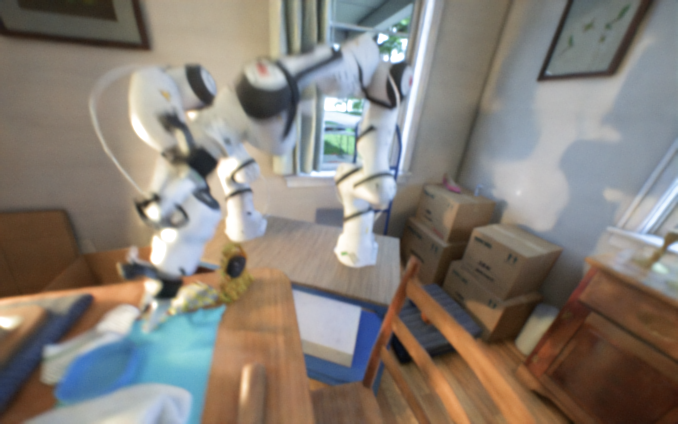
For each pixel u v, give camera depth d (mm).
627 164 1068
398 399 1087
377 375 910
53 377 435
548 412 1072
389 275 876
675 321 710
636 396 800
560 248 1238
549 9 1311
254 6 1178
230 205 978
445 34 1482
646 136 1010
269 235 1090
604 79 1121
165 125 379
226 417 401
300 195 1702
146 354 489
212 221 506
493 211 1717
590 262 877
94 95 484
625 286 812
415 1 1456
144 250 1406
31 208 1298
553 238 1365
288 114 408
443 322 460
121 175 1345
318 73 434
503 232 1370
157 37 1132
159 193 418
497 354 1317
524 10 1432
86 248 1461
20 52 1035
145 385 418
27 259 1330
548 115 1349
